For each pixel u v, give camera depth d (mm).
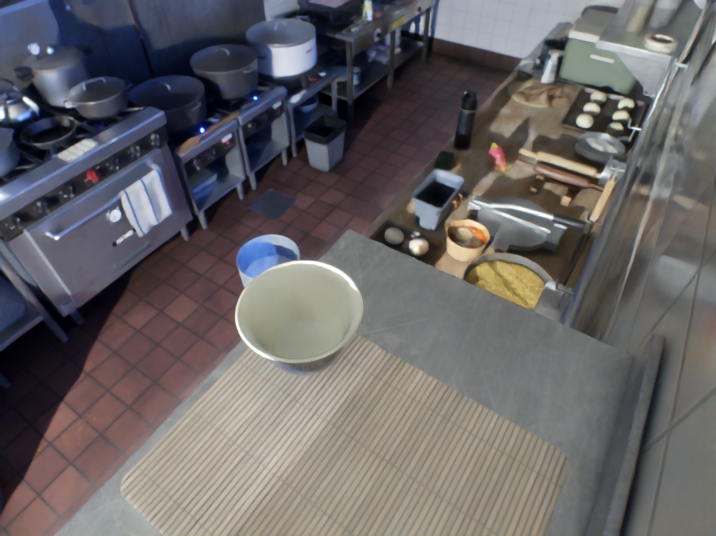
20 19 2240
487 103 2398
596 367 376
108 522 299
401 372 370
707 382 252
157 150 2438
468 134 2036
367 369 372
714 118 585
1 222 1916
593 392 361
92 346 2452
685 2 1964
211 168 3160
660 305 431
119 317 2585
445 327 404
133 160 2345
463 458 323
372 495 307
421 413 346
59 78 2262
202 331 2516
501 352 386
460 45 4770
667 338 362
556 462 321
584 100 2417
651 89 1745
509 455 324
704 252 369
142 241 2581
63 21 2502
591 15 2554
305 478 315
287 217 3149
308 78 3365
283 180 3431
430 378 366
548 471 316
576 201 1854
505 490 308
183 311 2610
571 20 4071
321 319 383
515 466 319
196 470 318
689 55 1519
